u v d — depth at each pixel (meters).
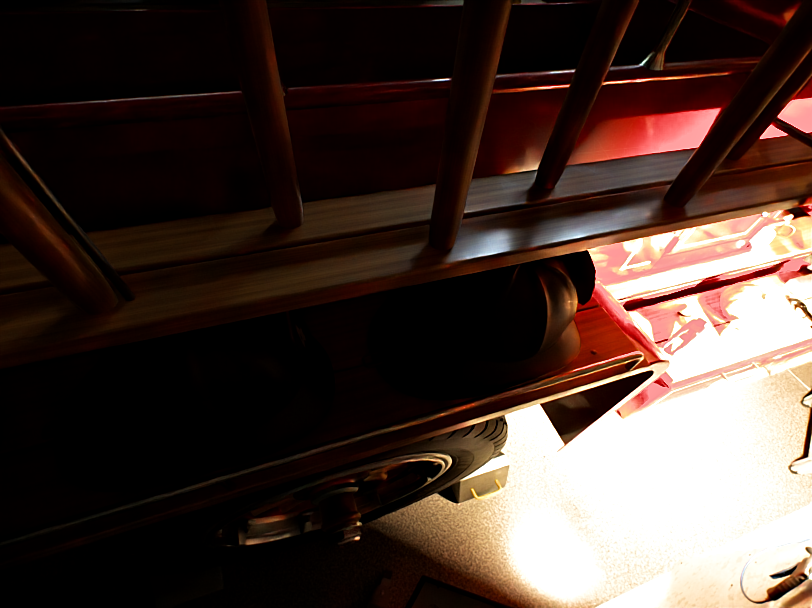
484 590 1.456
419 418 0.593
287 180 0.419
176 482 0.569
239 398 0.517
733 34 0.811
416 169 0.618
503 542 1.557
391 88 0.501
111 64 0.876
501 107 0.579
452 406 0.609
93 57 0.857
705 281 1.442
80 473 0.557
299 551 1.492
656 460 1.807
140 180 0.497
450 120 0.346
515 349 0.651
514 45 1.129
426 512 1.605
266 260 0.437
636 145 0.733
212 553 1.141
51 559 1.424
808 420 1.990
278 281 0.419
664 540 1.602
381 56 1.040
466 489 1.568
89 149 0.452
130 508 0.495
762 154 0.671
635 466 1.783
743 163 0.647
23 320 0.368
